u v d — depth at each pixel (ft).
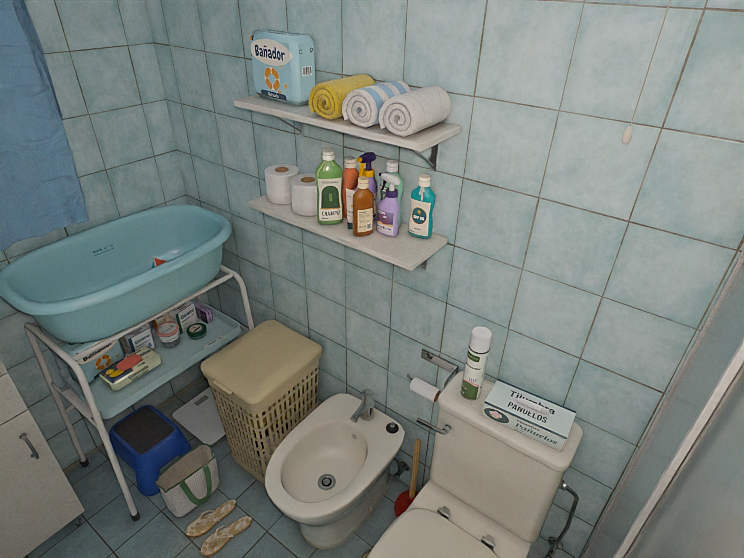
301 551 5.859
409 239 4.300
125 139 5.825
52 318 4.674
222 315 6.934
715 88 2.749
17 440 4.914
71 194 5.334
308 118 3.896
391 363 5.662
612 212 3.393
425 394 5.051
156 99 5.966
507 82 3.434
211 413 7.513
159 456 6.354
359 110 3.661
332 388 6.707
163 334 6.294
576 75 3.148
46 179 5.099
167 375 5.918
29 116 4.779
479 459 4.569
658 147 3.048
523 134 3.529
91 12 5.071
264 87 4.293
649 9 2.771
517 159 3.640
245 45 4.818
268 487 5.179
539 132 3.453
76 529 6.028
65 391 5.800
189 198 6.769
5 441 4.817
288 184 4.761
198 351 6.424
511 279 4.145
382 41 3.885
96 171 5.678
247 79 5.015
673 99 2.891
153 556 5.774
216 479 6.460
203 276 5.787
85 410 5.561
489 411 4.296
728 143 2.825
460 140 3.856
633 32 2.864
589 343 3.963
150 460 6.256
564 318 4.000
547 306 4.048
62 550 5.810
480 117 3.670
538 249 3.865
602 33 2.960
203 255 5.625
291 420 6.661
